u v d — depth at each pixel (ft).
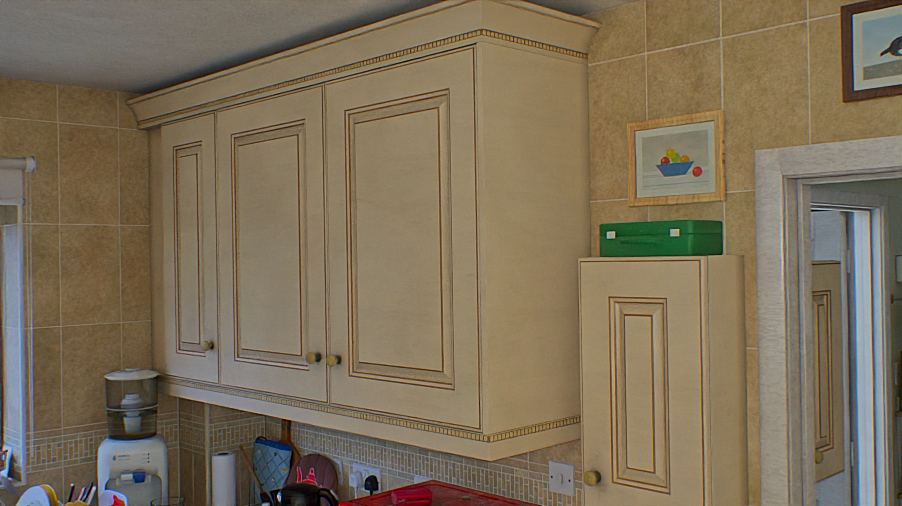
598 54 7.679
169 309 10.476
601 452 6.967
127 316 10.931
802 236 6.585
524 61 7.171
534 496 8.238
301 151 8.585
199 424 11.015
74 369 10.479
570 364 7.523
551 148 7.391
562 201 7.481
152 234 11.081
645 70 7.347
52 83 10.383
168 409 11.284
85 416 10.559
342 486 10.309
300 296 8.589
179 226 10.358
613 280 6.871
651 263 6.627
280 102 8.790
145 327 11.091
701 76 6.982
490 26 6.875
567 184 7.531
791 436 6.494
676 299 6.479
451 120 7.079
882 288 11.329
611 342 6.899
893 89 5.900
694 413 6.383
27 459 10.099
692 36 7.032
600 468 6.975
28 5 7.230
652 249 6.717
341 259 8.113
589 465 7.050
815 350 8.218
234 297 9.452
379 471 9.782
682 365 6.449
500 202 6.950
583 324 7.080
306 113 8.480
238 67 9.061
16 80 10.077
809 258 6.743
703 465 6.342
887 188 11.513
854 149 6.095
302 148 8.581
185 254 10.195
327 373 8.291
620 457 6.882
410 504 7.947
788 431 6.504
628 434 6.790
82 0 7.117
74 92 10.525
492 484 8.616
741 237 6.752
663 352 6.601
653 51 7.294
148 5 7.286
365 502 8.140
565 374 7.475
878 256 11.342
